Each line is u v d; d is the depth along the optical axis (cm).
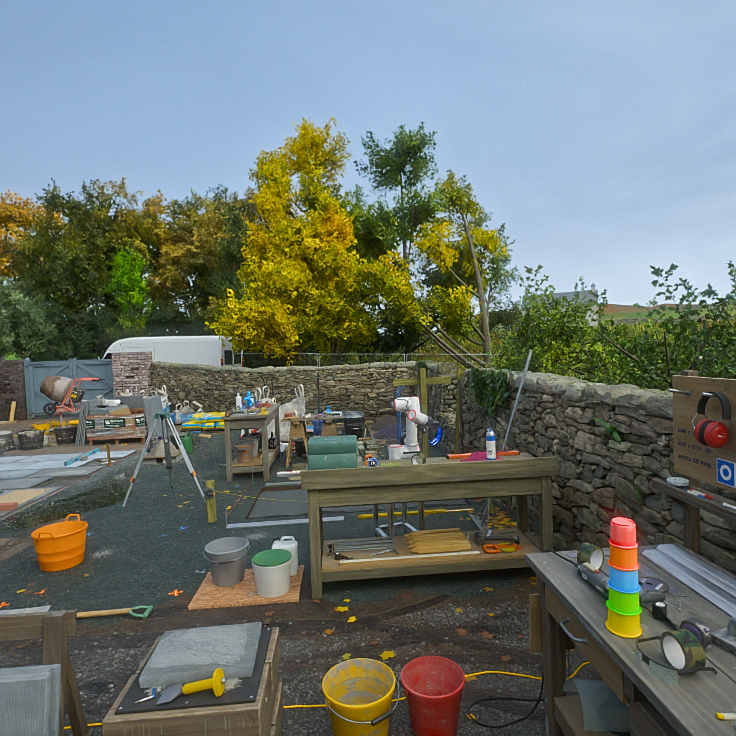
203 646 195.6
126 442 1015.3
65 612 204.3
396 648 281.4
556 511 388.0
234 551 357.6
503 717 226.2
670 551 205.7
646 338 542.8
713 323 512.9
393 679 214.8
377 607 326.7
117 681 261.8
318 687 251.2
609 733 182.0
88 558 426.2
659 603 161.0
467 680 251.6
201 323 2966.7
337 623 309.5
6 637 203.1
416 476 340.8
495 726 220.1
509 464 345.5
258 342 1986.9
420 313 1906.4
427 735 211.7
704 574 185.9
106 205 3147.7
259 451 752.4
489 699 238.0
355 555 362.8
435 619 309.6
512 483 350.3
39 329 1847.9
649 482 278.3
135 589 365.2
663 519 266.1
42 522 526.8
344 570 343.4
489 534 390.9
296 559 374.9
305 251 1929.9
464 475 343.5
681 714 118.5
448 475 342.5
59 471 756.5
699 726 114.6
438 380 678.5
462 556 352.0
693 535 210.0
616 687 148.9
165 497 603.4
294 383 1196.3
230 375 1264.4
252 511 553.3
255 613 325.1
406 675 226.8
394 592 346.2
